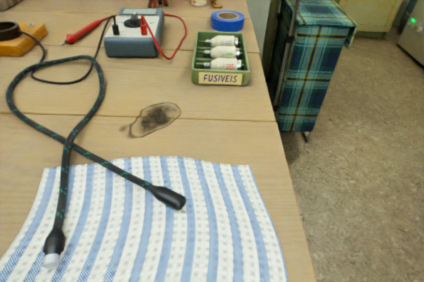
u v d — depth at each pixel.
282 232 0.213
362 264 1.094
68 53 0.422
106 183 0.240
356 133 1.691
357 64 2.375
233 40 0.423
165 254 0.196
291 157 1.520
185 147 0.279
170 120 0.310
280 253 0.199
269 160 0.269
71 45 0.443
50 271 0.185
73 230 0.207
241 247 0.202
